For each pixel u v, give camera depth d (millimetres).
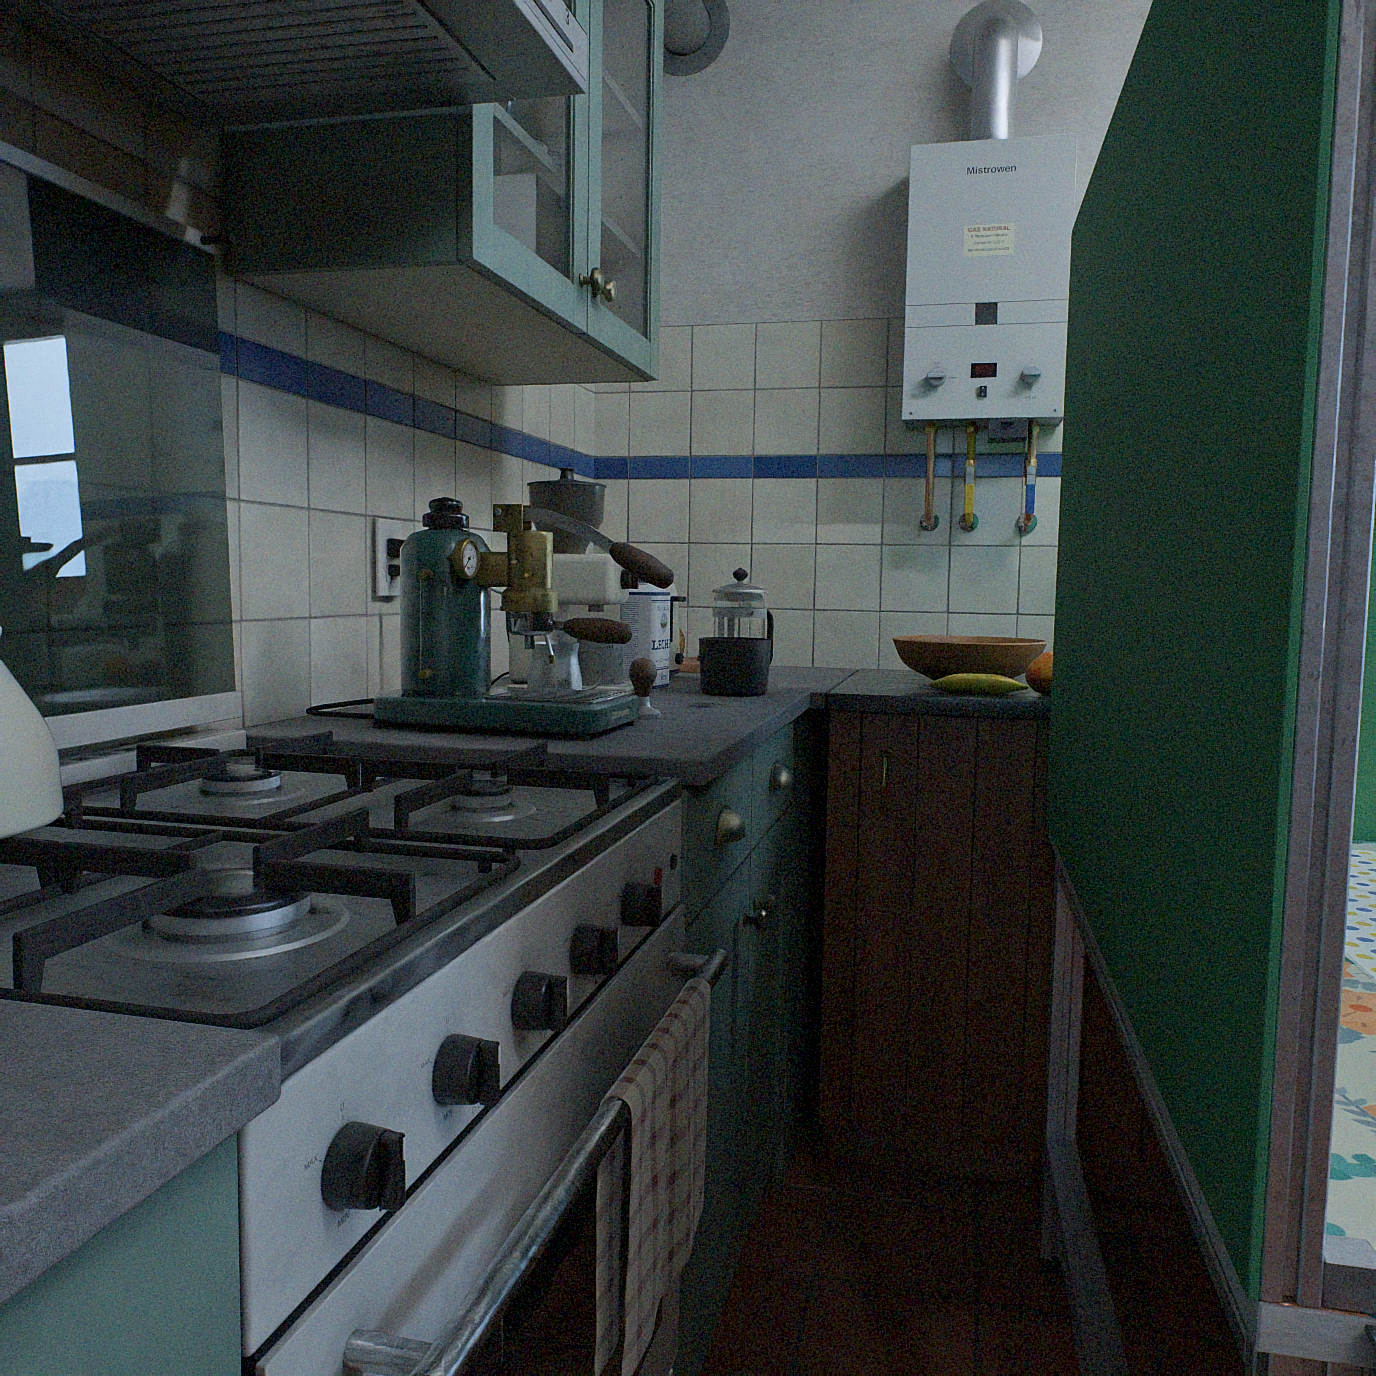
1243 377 664
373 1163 547
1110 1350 1280
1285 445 576
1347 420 553
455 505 1437
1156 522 926
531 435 2308
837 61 2481
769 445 2583
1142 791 946
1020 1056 1962
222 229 1348
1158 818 873
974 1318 1677
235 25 1041
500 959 745
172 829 894
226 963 630
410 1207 621
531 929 797
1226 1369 1574
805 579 2588
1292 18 590
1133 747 998
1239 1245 607
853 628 2570
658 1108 888
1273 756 577
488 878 761
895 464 2519
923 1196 2006
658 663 1963
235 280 1376
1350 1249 591
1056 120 2384
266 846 728
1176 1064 778
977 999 1972
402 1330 617
